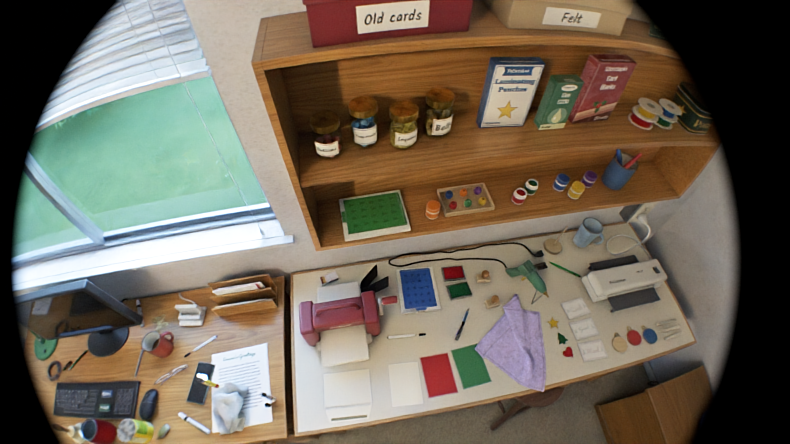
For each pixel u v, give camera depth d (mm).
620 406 1460
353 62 639
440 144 721
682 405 1204
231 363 1142
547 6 454
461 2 438
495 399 1037
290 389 1228
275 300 1257
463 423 1672
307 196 768
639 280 1151
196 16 529
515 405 1405
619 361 1074
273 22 531
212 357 1155
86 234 1063
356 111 642
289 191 957
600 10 453
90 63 565
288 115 650
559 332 1146
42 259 1108
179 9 536
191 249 1113
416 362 1112
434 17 453
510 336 1146
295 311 1232
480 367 1094
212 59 605
